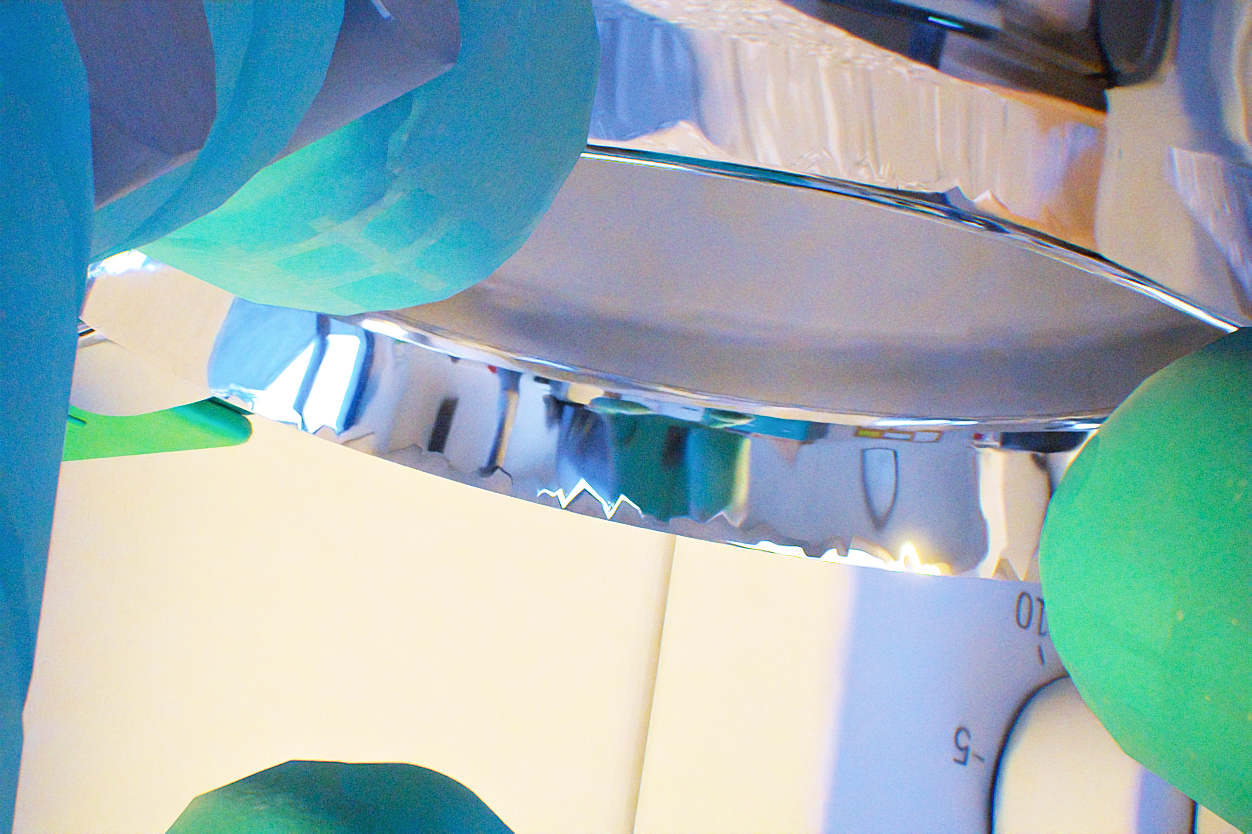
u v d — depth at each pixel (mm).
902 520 273
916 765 403
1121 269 183
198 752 470
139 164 69
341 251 115
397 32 99
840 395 275
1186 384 130
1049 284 269
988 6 191
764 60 186
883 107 184
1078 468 133
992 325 271
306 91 96
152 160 69
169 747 475
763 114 183
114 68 68
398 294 123
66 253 60
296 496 471
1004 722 417
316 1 93
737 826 395
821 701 393
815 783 390
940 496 271
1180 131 195
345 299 122
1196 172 194
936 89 186
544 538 432
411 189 114
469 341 275
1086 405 262
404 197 114
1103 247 183
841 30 188
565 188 281
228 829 139
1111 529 128
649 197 282
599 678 417
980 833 412
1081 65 192
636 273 280
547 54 118
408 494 454
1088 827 402
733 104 183
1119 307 263
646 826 405
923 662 405
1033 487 266
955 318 273
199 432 367
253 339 264
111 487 503
